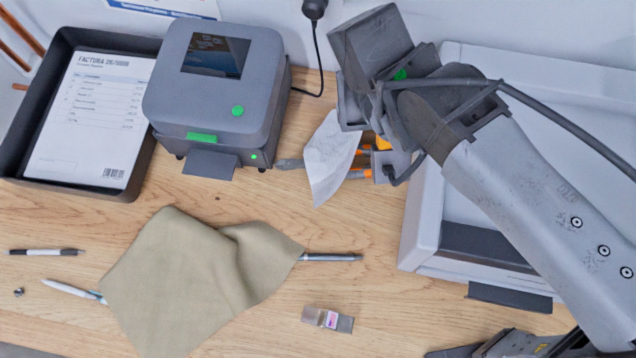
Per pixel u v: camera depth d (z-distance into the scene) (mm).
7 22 854
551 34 671
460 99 330
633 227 596
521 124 655
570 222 291
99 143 803
